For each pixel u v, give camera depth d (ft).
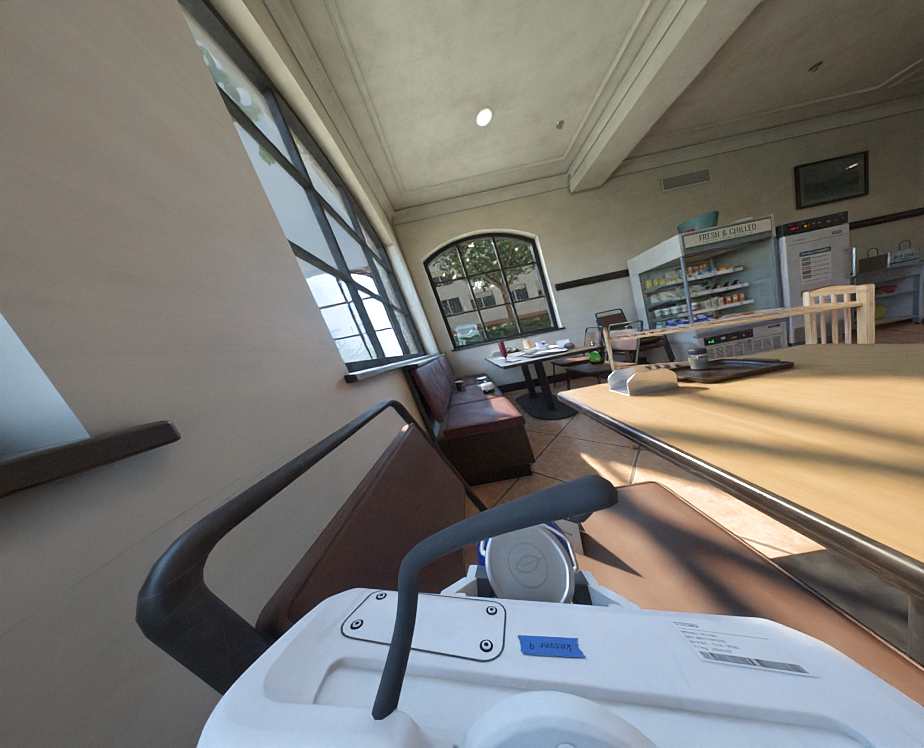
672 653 0.234
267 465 0.961
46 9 0.770
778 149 8.105
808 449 0.770
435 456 1.327
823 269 6.686
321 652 0.245
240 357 1.010
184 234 0.958
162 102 1.070
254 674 0.208
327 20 3.411
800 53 5.375
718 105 6.377
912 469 0.622
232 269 1.126
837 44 5.340
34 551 0.455
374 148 5.579
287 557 0.912
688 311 7.014
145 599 0.303
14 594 0.425
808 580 1.675
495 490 3.480
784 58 5.417
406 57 4.013
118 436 0.550
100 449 0.518
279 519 0.933
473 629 0.270
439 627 0.274
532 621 0.279
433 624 0.279
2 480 0.407
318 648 0.248
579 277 8.850
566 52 4.418
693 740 0.171
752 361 1.724
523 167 7.171
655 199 8.364
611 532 1.251
